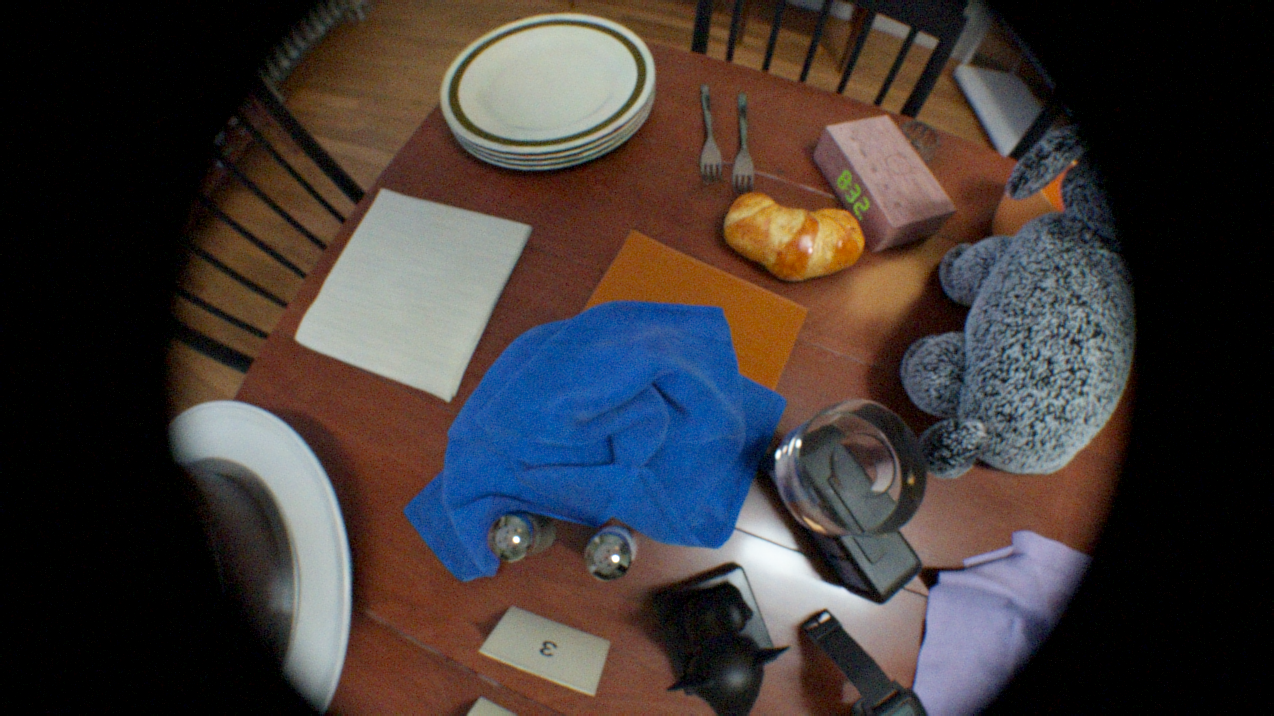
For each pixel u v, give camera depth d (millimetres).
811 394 411
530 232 474
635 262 457
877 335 432
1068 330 256
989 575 333
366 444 394
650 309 435
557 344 391
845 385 414
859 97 1596
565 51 541
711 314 429
